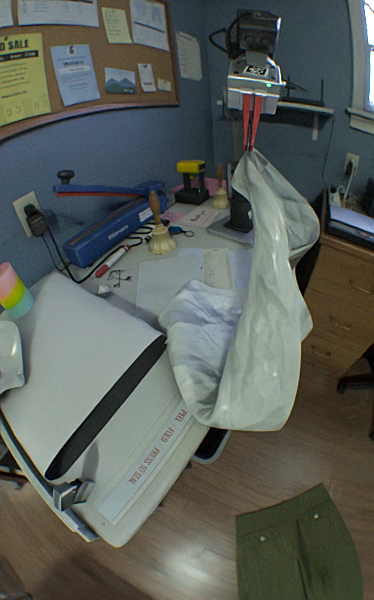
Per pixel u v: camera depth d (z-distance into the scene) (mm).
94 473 211
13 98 244
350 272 579
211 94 875
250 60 143
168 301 428
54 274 457
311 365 1026
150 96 590
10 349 282
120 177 686
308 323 304
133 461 227
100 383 255
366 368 940
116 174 665
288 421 841
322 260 620
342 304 670
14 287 323
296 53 488
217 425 224
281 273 182
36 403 232
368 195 670
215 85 821
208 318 371
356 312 650
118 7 228
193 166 667
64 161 479
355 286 569
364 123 566
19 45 147
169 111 719
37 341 309
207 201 795
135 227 639
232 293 425
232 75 153
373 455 602
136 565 395
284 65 571
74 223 604
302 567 305
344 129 660
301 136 820
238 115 445
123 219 584
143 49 427
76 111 408
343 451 671
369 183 648
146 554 443
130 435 254
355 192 845
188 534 520
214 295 415
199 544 482
